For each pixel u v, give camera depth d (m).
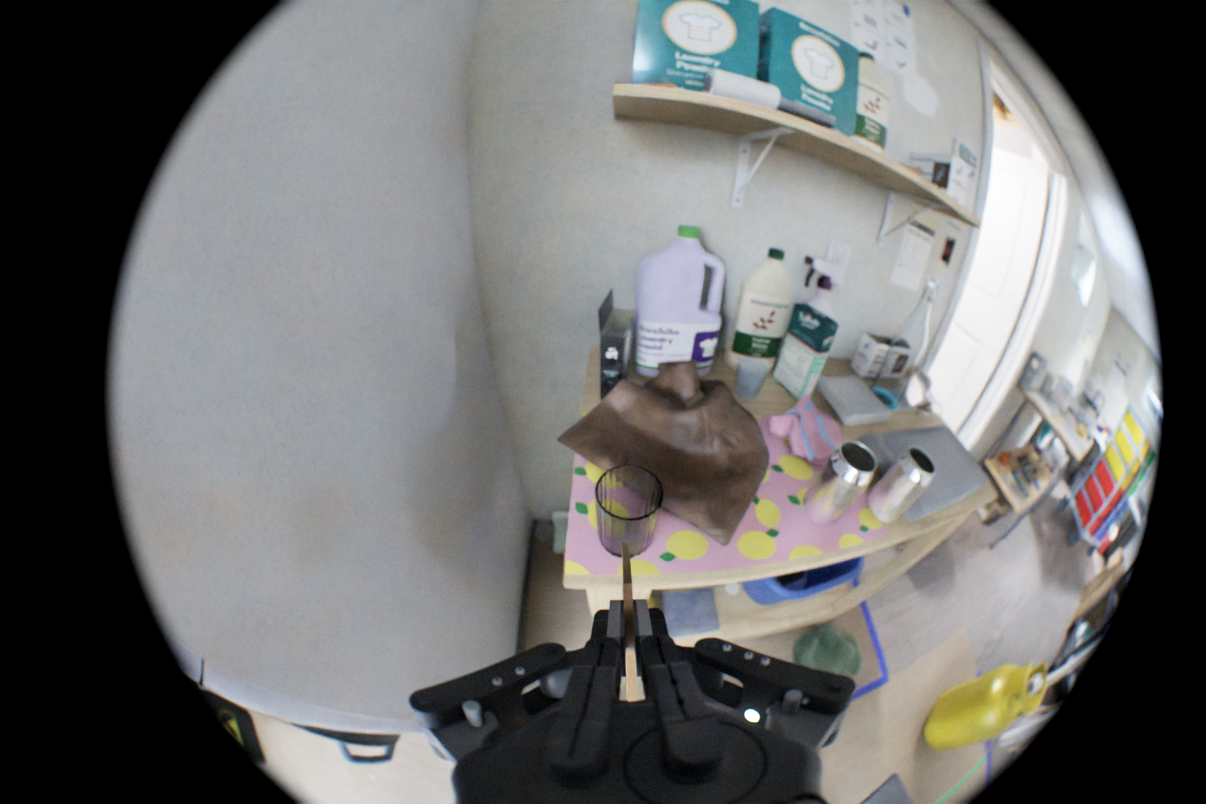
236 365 0.115
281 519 0.155
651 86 0.289
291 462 0.181
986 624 0.595
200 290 0.064
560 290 0.665
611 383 0.545
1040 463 0.969
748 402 0.592
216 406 0.093
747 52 0.282
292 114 0.086
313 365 0.215
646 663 0.081
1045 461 0.944
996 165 0.610
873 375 0.703
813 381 0.582
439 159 0.378
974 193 0.440
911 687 0.539
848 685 0.050
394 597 0.309
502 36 0.311
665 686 0.064
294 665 0.098
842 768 0.366
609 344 0.501
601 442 0.465
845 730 0.496
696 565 0.337
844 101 0.318
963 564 0.914
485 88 0.383
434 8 0.159
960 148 0.358
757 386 0.638
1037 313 0.657
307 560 0.176
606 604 0.424
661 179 0.531
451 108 0.352
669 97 0.299
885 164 0.325
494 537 0.755
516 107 0.420
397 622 0.297
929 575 0.927
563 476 1.042
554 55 0.358
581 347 0.753
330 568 0.206
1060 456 1.047
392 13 0.103
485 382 0.730
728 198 0.554
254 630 0.073
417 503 0.416
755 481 0.422
